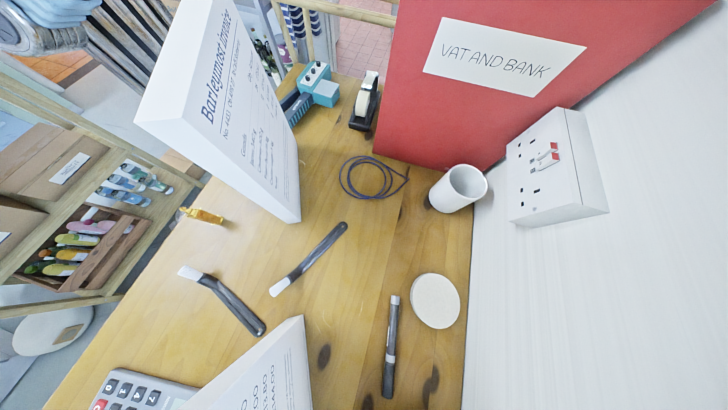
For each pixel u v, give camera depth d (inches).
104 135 31.91
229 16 7.94
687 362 4.84
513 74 9.08
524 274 10.08
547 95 9.46
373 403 11.17
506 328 10.16
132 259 41.72
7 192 30.89
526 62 8.51
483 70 9.29
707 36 6.20
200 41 5.79
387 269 14.21
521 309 9.65
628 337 5.92
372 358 12.02
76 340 38.70
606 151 8.06
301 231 15.07
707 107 5.76
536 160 9.84
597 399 6.16
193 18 6.27
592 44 7.40
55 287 33.78
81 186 31.86
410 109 12.59
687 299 5.11
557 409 7.07
